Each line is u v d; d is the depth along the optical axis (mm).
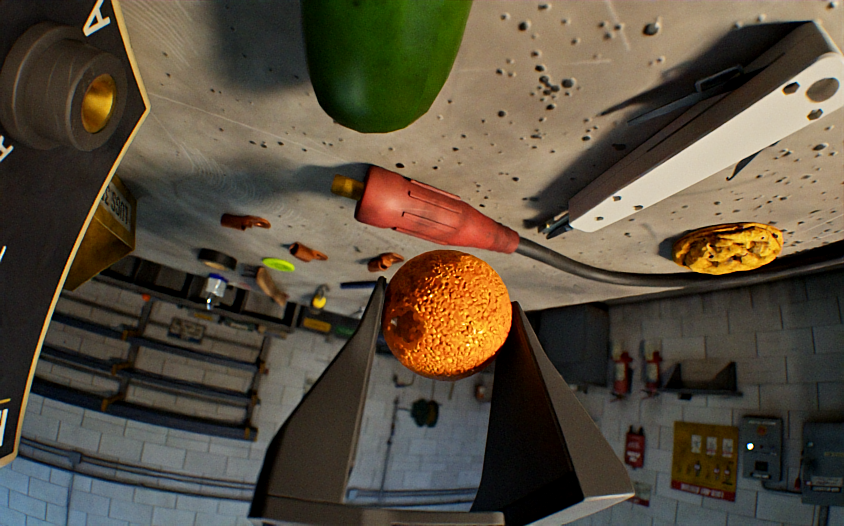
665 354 2690
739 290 2271
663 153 128
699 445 2154
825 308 1678
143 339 2444
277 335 2785
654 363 2660
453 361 110
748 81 90
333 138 185
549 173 182
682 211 186
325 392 83
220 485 2712
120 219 280
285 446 69
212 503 2632
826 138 104
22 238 91
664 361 2678
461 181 206
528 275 352
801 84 75
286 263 471
